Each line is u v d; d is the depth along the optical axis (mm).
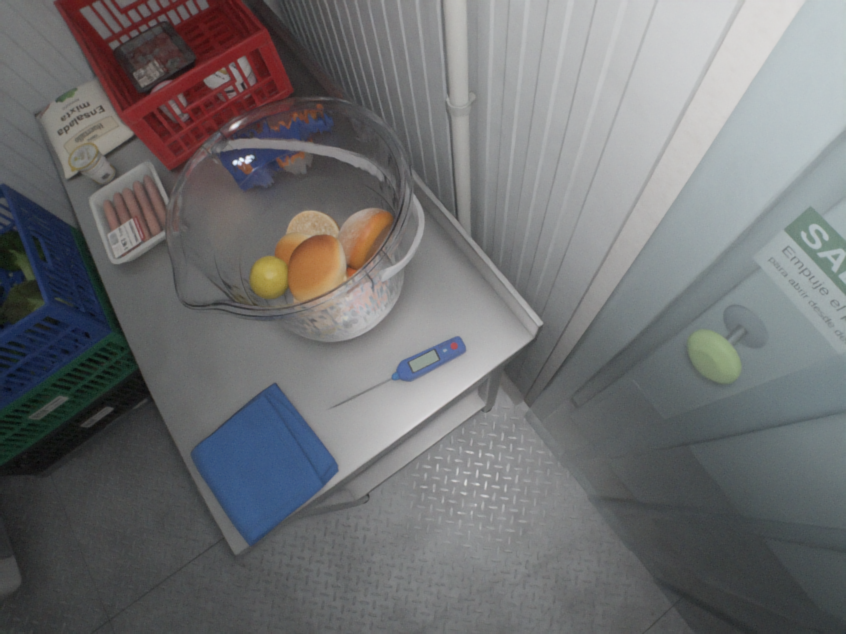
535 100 489
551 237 665
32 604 1336
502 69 506
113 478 1465
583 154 483
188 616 1327
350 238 654
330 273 644
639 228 468
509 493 1457
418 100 768
